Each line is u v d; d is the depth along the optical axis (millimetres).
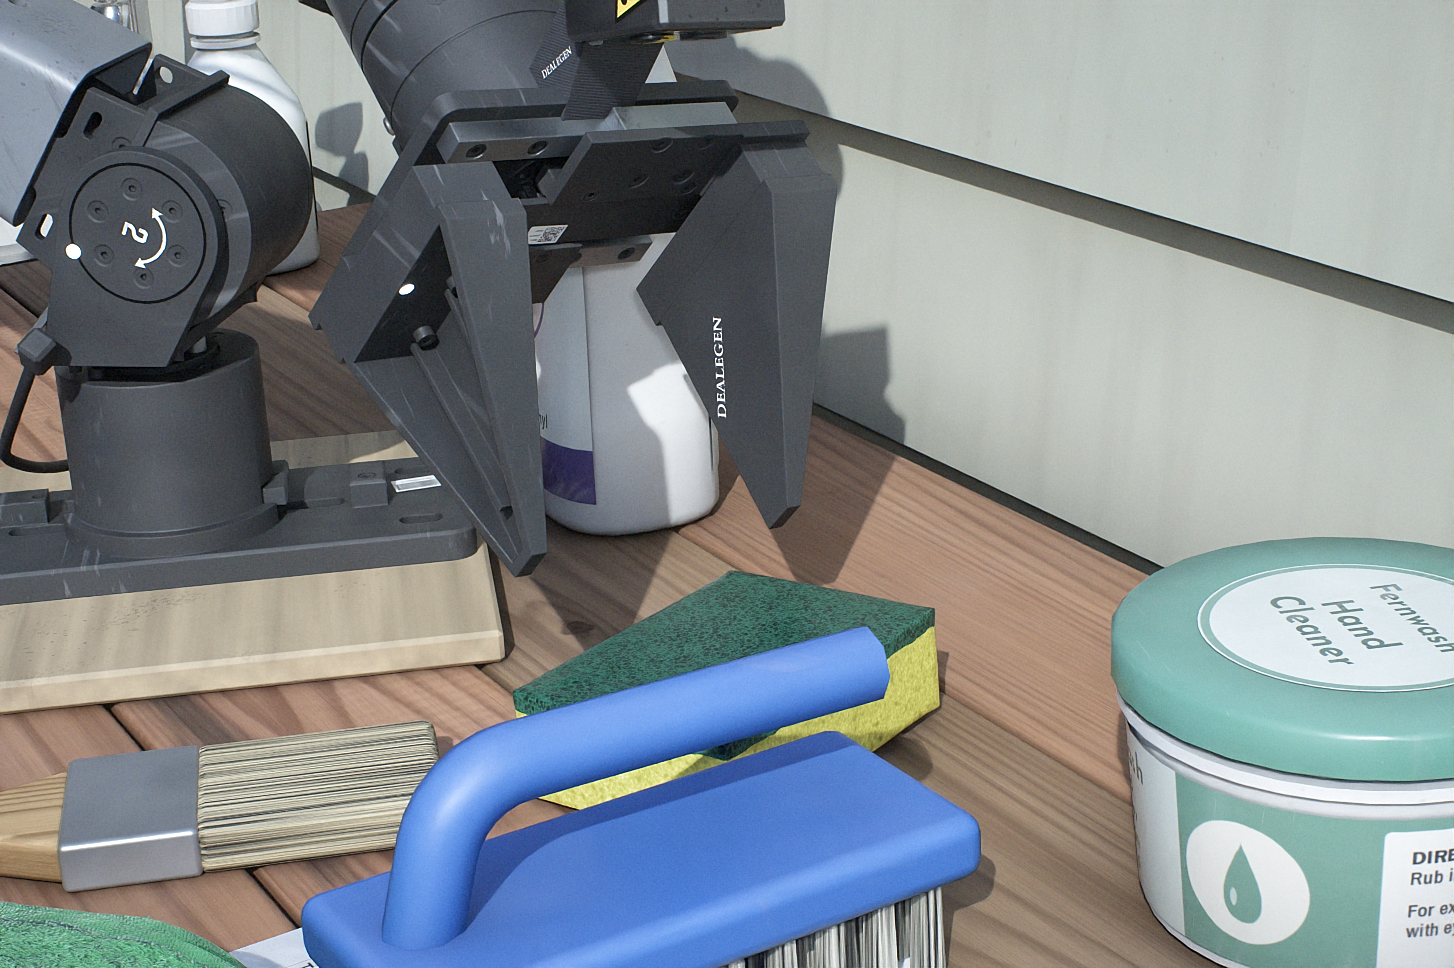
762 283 711
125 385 776
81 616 774
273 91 1159
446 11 701
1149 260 792
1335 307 724
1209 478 779
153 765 667
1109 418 818
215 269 751
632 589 801
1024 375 855
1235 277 759
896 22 875
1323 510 737
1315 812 539
